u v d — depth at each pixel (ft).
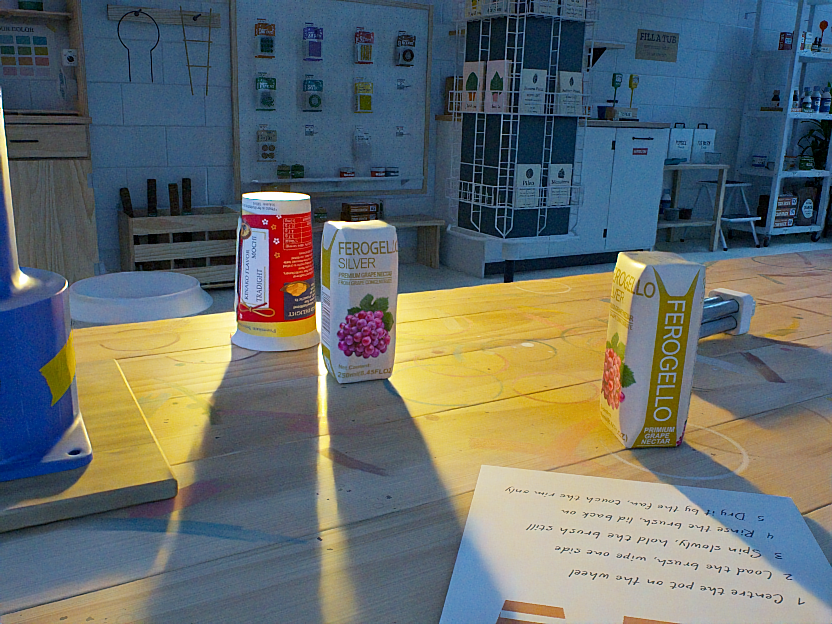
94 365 1.594
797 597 0.923
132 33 11.947
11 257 1.181
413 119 14.735
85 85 10.796
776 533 1.070
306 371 1.704
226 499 1.143
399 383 1.648
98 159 12.149
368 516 1.109
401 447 1.338
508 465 1.283
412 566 0.991
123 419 1.330
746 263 3.143
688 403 1.354
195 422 1.414
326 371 1.708
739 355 1.917
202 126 12.845
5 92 11.268
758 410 1.558
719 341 2.032
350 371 1.616
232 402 1.514
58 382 1.198
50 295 1.173
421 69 14.559
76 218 11.168
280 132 13.467
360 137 14.004
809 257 3.333
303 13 13.152
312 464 1.264
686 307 1.280
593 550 1.019
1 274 1.153
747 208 18.952
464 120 7.889
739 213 20.502
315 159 13.923
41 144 10.694
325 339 1.642
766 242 18.815
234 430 1.385
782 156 18.364
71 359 1.250
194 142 12.844
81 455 1.155
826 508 1.169
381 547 1.032
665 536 1.057
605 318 2.224
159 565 0.974
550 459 1.310
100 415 1.344
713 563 0.993
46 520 1.050
